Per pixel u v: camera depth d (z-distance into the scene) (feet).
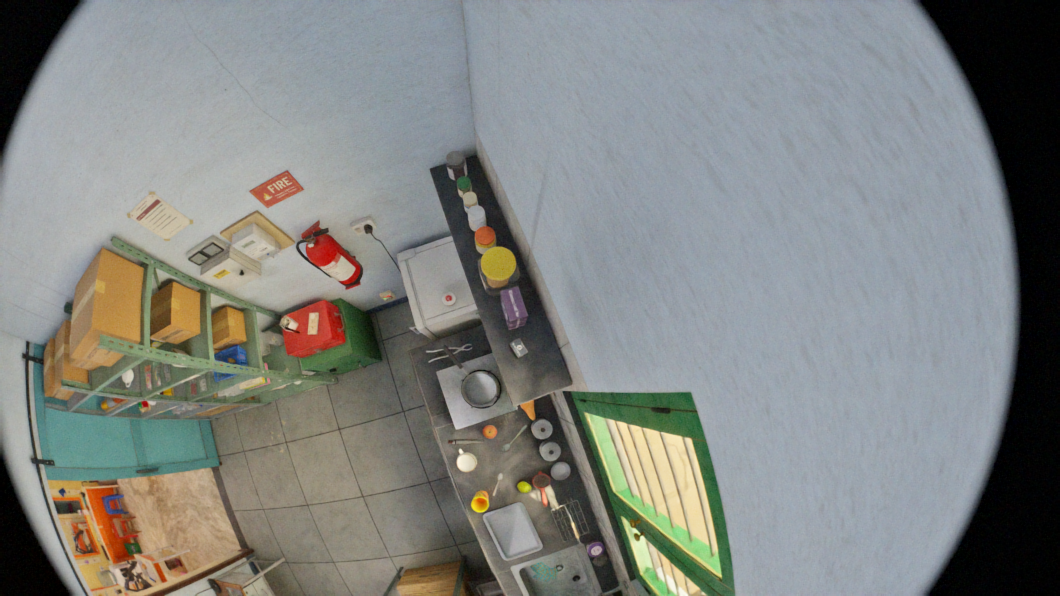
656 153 0.883
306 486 6.983
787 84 0.345
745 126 0.513
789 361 0.598
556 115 1.441
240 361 4.523
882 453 0.273
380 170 3.652
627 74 0.814
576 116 1.262
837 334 0.430
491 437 4.747
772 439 0.686
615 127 1.031
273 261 4.378
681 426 1.442
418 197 4.491
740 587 0.791
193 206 2.543
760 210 0.579
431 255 5.412
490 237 3.301
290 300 5.799
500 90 2.073
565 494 4.642
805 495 0.522
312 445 7.324
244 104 1.908
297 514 6.714
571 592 4.374
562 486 4.682
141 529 5.359
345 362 6.789
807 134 0.363
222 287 4.258
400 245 5.601
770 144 0.469
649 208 1.051
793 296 0.550
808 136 0.363
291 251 4.377
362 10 1.649
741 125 0.523
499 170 3.131
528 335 3.319
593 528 4.448
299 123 2.463
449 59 2.473
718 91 0.533
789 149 0.426
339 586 6.084
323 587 6.019
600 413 2.914
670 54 0.603
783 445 0.636
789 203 0.485
